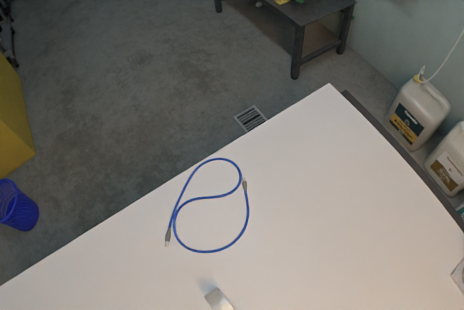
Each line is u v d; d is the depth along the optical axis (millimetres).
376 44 1812
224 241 781
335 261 729
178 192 854
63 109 2002
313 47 2067
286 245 762
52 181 1740
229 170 872
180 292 726
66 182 1729
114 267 765
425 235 727
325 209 796
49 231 1588
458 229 717
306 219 788
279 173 855
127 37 2287
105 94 2020
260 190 837
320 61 2000
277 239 771
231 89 1938
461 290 627
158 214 828
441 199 770
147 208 838
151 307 711
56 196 1690
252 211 812
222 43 2145
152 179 1694
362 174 831
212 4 2388
